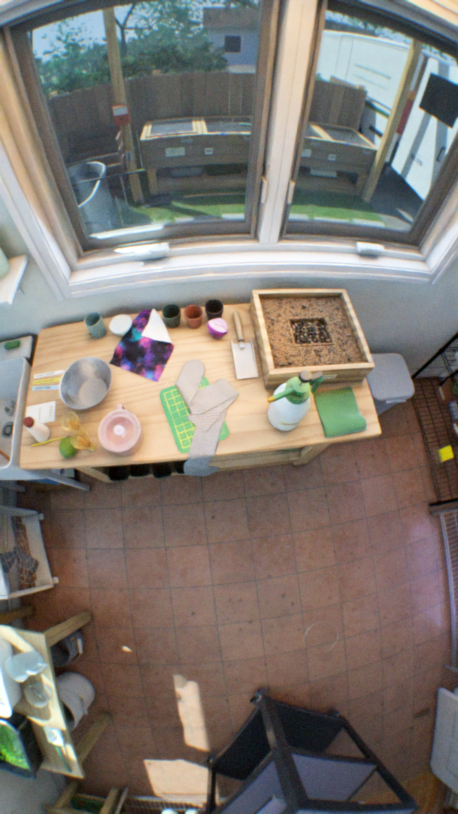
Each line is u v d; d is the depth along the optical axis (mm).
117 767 984
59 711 762
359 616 1490
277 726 885
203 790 934
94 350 1107
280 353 1021
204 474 1228
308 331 1083
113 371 1073
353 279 1145
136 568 1598
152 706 1239
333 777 610
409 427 1973
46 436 953
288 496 1788
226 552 1655
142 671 1340
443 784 653
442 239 955
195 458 966
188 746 1117
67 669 1294
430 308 1339
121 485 1787
